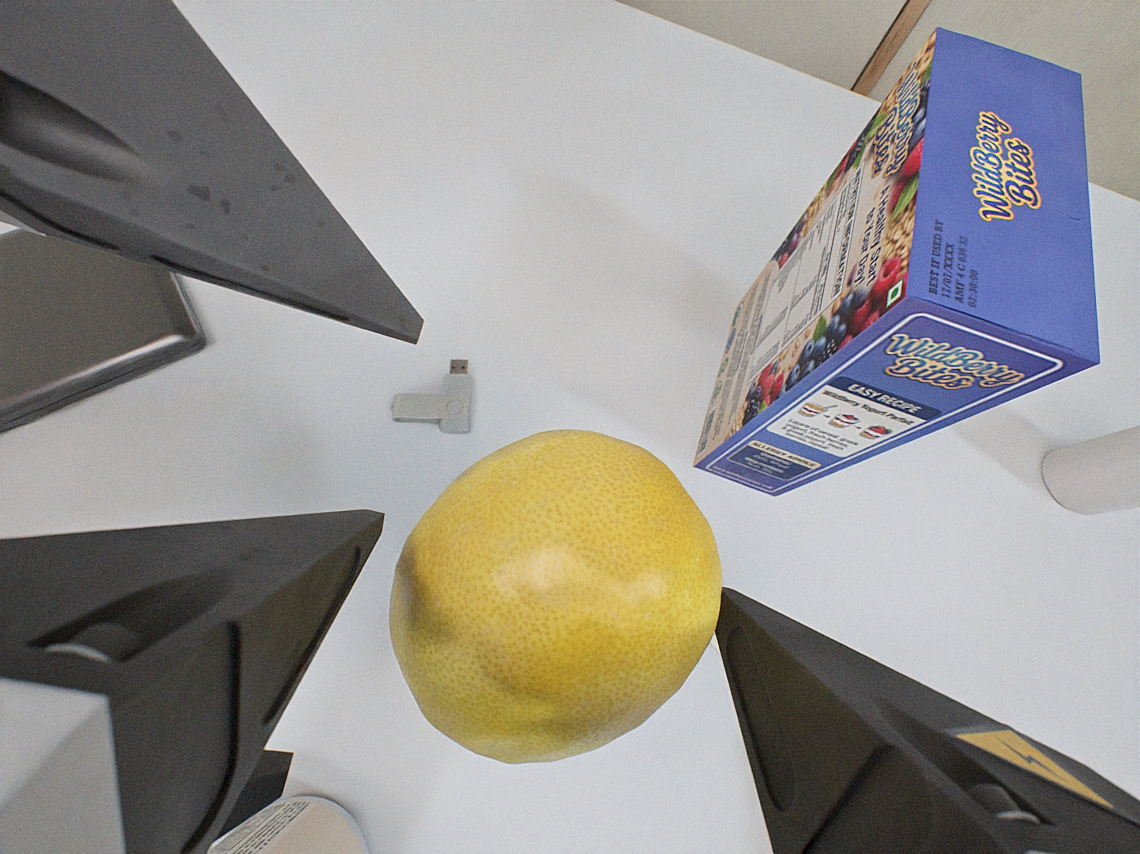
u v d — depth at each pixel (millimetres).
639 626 74
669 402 345
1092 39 461
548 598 73
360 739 258
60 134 59
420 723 263
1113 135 511
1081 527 340
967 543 328
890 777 54
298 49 434
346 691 265
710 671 286
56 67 56
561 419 333
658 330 365
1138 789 285
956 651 303
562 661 72
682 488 89
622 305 370
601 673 73
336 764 253
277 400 319
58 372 294
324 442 312
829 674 71
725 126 450
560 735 77
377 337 342
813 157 446
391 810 249
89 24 57
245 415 314
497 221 387
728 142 443
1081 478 325
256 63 423
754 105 464
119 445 300
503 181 402
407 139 409
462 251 374
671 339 364
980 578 321
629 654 73
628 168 420
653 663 76
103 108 59
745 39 581
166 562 55
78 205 59
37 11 55
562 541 74
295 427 314
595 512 77
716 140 442
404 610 84
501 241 381
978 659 302
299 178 73
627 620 73
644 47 479
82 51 57
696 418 343
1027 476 351
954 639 305
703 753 271
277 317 340
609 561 74
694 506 88
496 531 78
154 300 316
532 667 72
